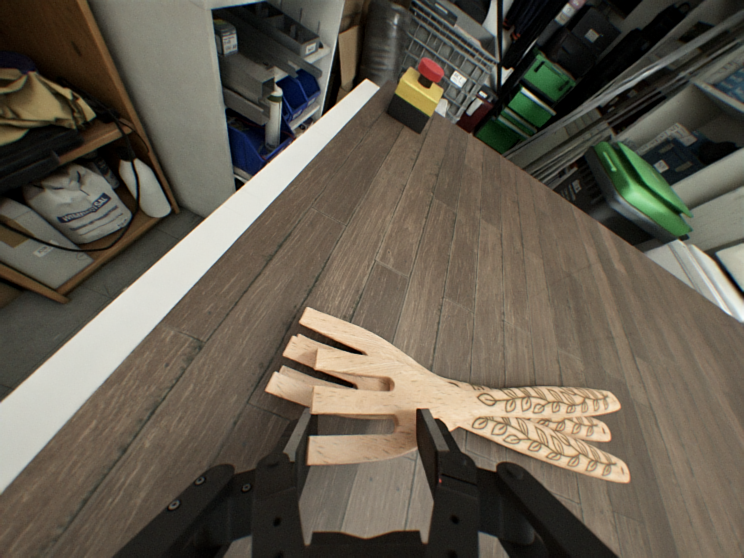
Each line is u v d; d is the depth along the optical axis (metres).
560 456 0.171
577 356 0.286
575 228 0.472
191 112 0.634
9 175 0.476
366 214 0.259
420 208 0.302
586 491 0.205
